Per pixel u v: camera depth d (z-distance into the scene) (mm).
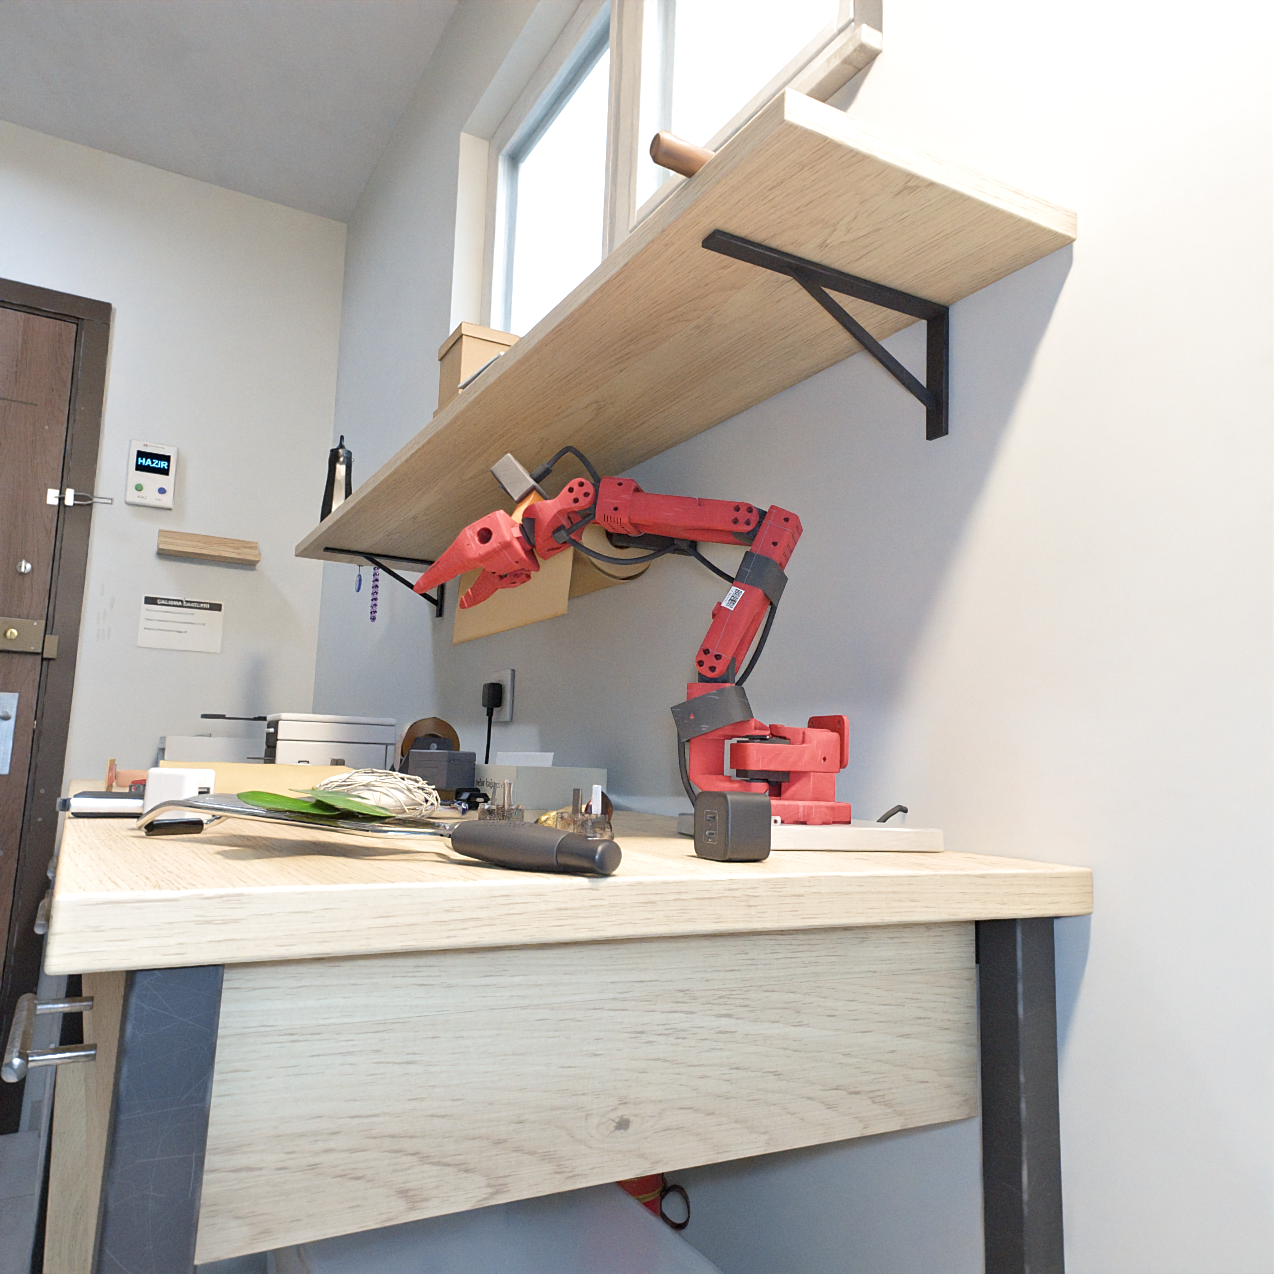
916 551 841
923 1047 655
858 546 906
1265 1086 569
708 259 766
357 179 2955
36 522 2718
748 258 750
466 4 2201
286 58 2468
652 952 566
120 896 394
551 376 1006
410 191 2506
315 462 3083
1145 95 695
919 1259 774
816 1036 615
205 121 2725
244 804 606
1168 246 668
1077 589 701
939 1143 765
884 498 882
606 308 853
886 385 894
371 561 1917
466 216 2146
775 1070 598
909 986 654
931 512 831
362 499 1516
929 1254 766
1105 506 688
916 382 815
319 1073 476
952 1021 669
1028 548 741
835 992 625
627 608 1289
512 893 471
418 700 2063
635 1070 554
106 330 2830
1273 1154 563
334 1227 473
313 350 3113
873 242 734
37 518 2720
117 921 393
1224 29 651
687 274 790
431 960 506
